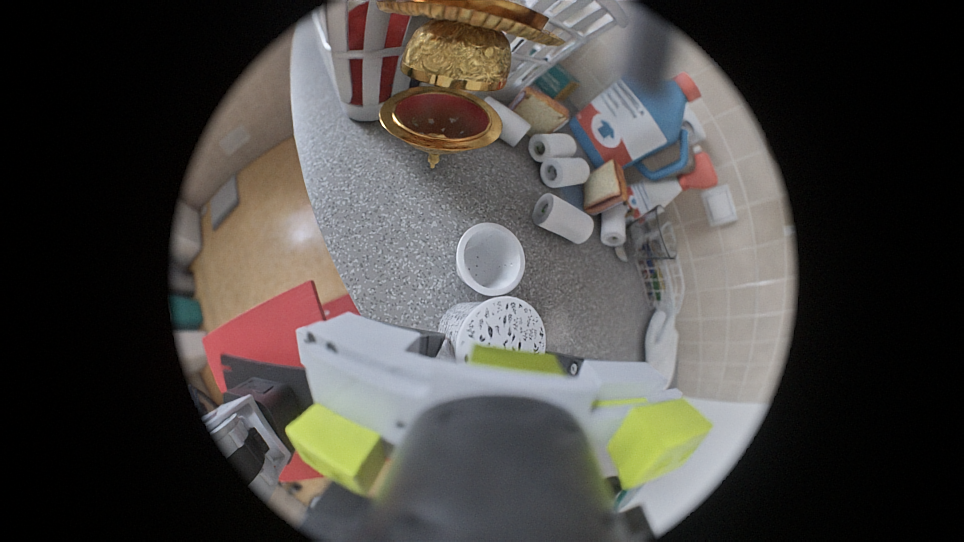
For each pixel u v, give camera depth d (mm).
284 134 716
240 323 135
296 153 801
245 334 137
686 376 448
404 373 58
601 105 257
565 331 259
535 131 271
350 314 88
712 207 240
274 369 146
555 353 129
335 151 170
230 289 562
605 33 178
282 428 101
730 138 126
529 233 255
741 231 194
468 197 228
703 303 348
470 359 54
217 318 479
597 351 283
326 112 163
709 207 252
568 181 258
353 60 114
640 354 345
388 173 194
